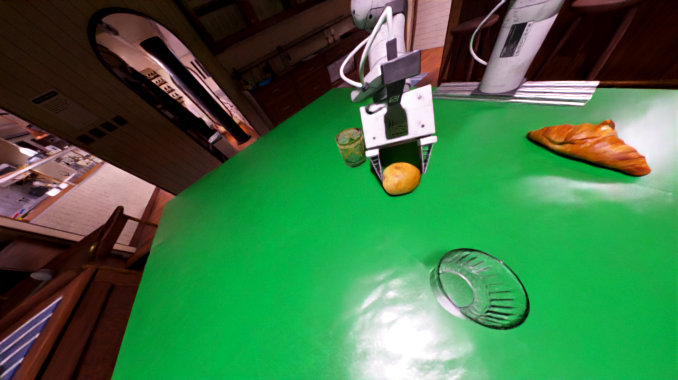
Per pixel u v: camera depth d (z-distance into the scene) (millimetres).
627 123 273
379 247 286
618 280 171
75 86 1295
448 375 171
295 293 284
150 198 3088
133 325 359
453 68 1553
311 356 220
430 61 2897
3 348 395
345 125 641
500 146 334
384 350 200
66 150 2369
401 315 216
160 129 1745
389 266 260
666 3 798
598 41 1016
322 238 338
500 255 221
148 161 1799
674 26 820
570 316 167
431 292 221
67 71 1241
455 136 397
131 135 1626
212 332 288
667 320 144
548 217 229
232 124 3271
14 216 2482
